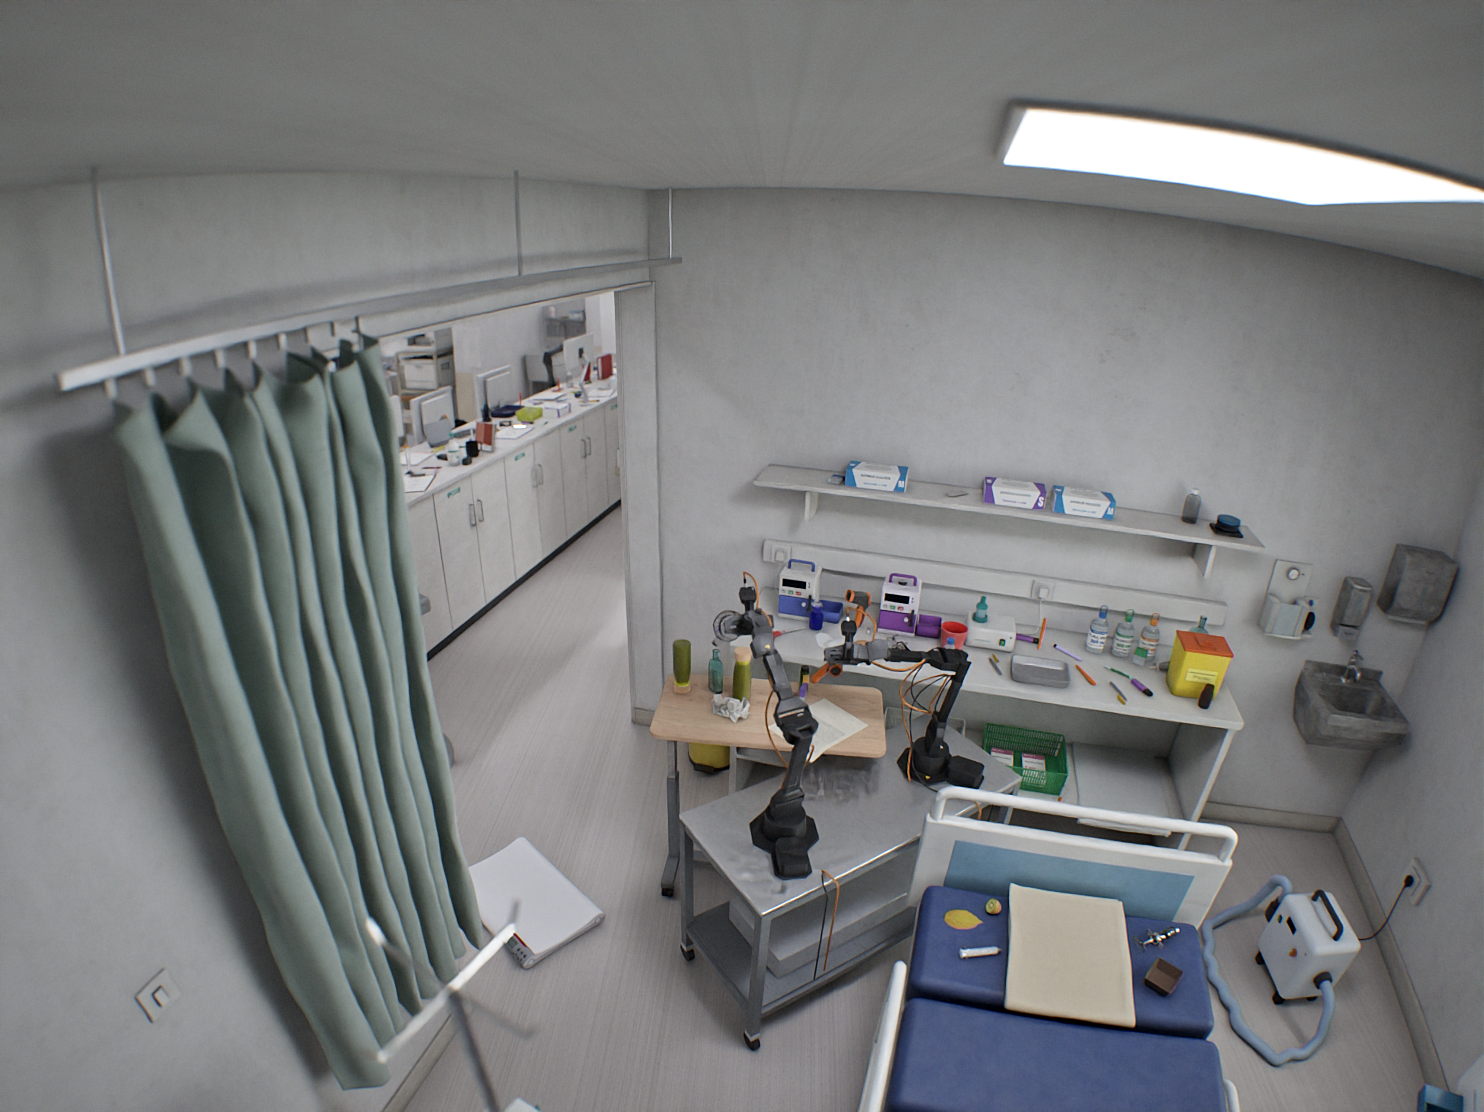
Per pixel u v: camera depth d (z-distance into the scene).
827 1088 2.161
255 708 1.267
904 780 2.488
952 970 1.844
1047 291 2.584
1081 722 3.211
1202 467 2.618
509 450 5.036
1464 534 2.247
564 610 5.194
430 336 8.275
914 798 2.404
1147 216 2.345
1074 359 2.647
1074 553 2.937
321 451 1.219
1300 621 2.590
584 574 5.712
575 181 2.308
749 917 2.469
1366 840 2.638
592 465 6.307
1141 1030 1.638
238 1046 1.425
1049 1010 1.676
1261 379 2.409
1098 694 2.628
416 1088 2.111
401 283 1.708
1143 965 1.780
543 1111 2.088
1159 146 0.830
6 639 0.932
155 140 0.742
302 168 1.279
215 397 1.070
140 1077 1.159
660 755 3.785
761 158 1.632
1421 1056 1.792
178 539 0.986
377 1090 1.936
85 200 0.935
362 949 1.573
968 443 2.919
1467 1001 1.669
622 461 3.441
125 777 1.163
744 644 3.015
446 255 1.846
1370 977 2.188
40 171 0.743
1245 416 2.483
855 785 2.475
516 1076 2.199
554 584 5.560
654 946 2.718
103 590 1.099
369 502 1.404
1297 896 2.250
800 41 0.576
